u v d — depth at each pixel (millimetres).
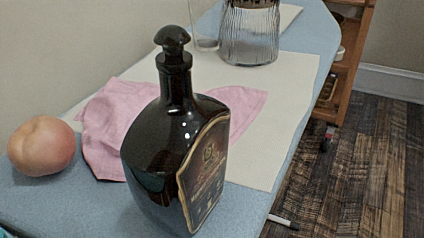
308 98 606
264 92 621
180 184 305
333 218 1459
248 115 563
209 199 380
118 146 471
